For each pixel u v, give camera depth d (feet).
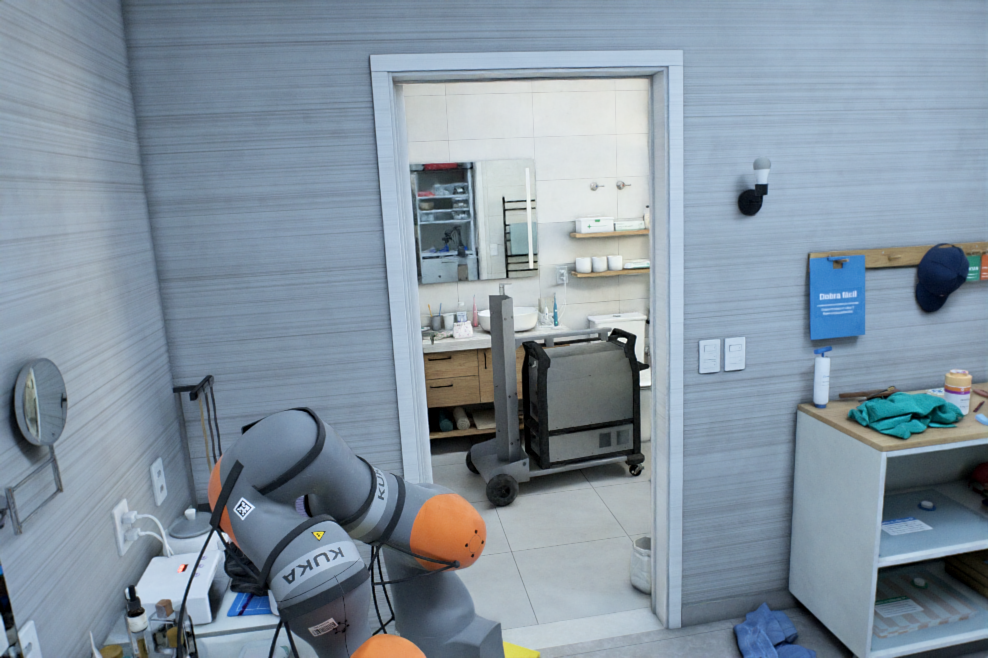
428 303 15.906
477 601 9.629
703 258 7.938
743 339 8.188
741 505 8.654
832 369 8.512
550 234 16.091
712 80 7.562
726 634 8.610
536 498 12.819
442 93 15.083
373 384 7.554
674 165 7.630
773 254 8.081
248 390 7.334
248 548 3.338
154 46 6.557
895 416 7.409
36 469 4.123
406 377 7.563
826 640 8.366
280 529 3.307
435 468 14.488
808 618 8.821
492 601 9.611
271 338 7.273
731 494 8.598
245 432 3.584
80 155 5.334
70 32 5.285
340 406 7.537
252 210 6.999
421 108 15.067
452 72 7.080
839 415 7.971
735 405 8.370
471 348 14.595
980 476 8.638
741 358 8.231
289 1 6.689
